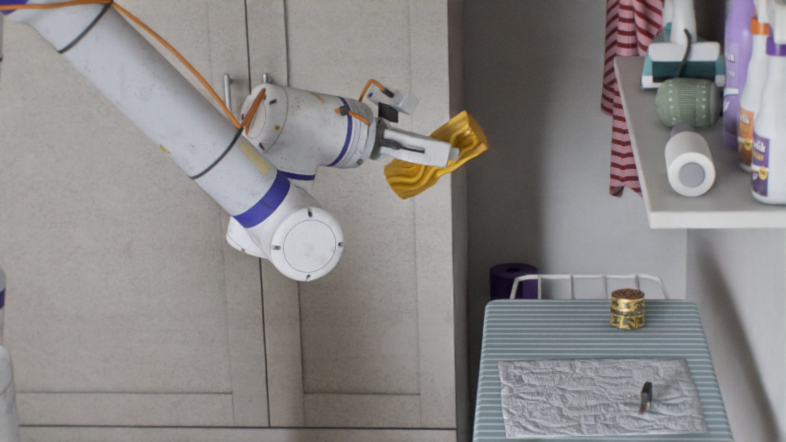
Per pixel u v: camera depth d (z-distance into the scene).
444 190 3.072
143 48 1.978
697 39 2.355
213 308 3.192
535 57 3.603
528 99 3.632
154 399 3.252
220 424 3.255
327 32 3.012
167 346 3.224
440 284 3.128
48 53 3.070
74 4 1.917
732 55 2.000
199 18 3.025
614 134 2.881
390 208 3.100
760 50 1.902
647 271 3.725
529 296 3.617
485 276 3.762
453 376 3.181
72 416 3.279
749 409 2.589
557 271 3.744
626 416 2.239
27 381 3.274
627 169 2.885
